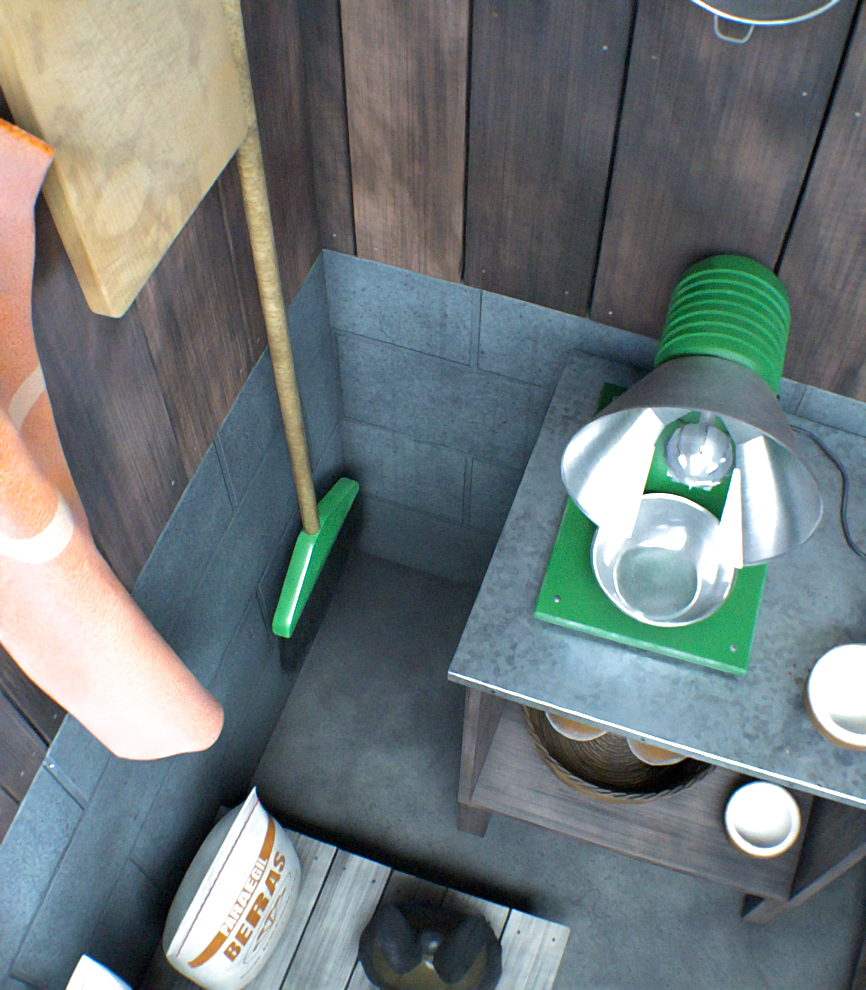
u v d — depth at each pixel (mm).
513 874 1747
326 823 1789
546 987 1541
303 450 1369
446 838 1778
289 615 1526
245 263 1186
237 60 884
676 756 1583
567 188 1186
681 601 1189
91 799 1199
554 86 1079
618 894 1728
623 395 990
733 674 1171
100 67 679
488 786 1642
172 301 1050
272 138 1146
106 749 1204
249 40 1017
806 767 1116
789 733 1135
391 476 1798
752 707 1151
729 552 1077
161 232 816
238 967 1404
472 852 1766
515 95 1105
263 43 1048
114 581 850
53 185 686
